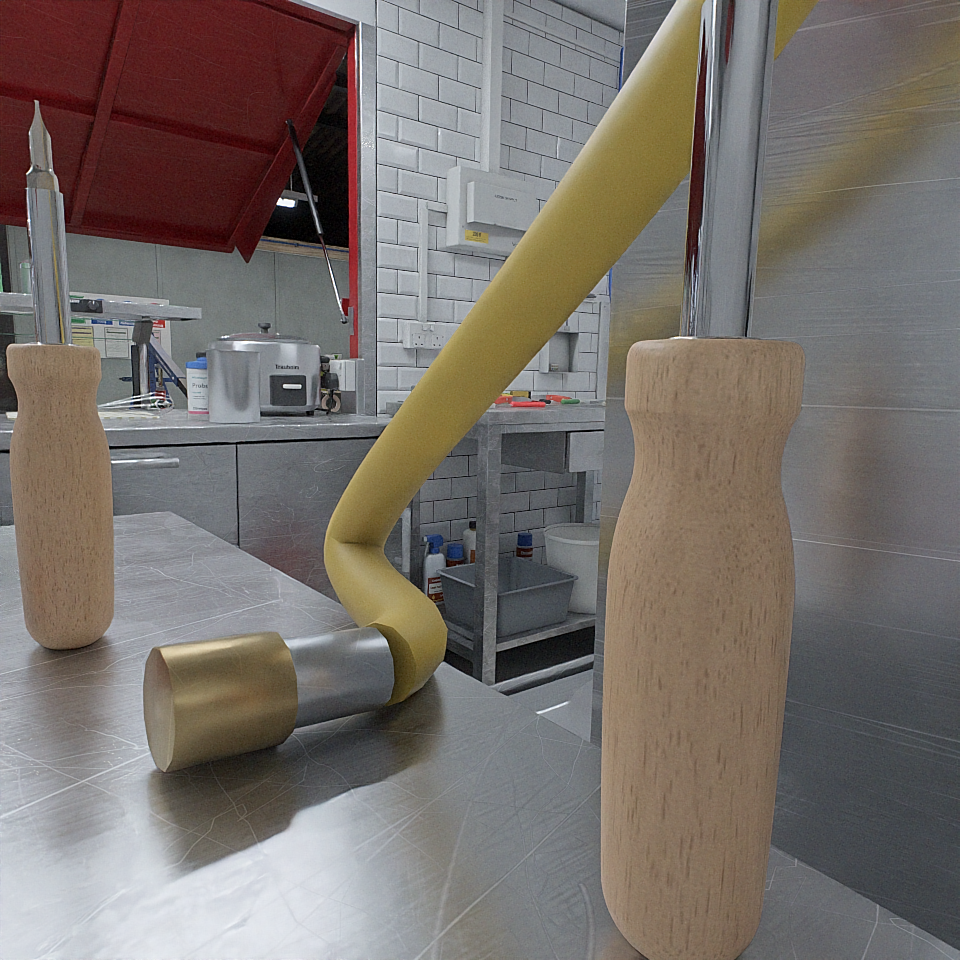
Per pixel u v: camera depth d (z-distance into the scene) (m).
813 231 0.232
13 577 0.348
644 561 0.115
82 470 0.250
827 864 0.252
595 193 0.180
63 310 0.249
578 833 0.163
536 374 2.839
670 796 0.116
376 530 0.298
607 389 0.274
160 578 0.350
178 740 0.171
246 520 1.727
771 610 0.112
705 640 0.111
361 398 2.164
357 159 2.311
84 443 0.251
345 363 2.128
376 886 0.145
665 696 0.114
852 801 0.245
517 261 0.203
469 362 0.229
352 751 0.195
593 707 0.292
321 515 1.843
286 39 2.353
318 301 8.496
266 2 2.138
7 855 0.153
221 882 0.145
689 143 0.167
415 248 2.442
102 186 2.798
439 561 2.545
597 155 0.176
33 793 0.174
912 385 0.223
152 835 0.159
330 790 0.177
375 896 0.142
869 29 0.219
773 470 0.114
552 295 0.202
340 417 2.057
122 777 0.181
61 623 0.254
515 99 2.616
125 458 1.550
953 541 0.222
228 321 7.901
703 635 0.111
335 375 2.139
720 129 0.110
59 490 0.247
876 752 0.240
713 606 0.110
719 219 0.111
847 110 0.224
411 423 0.257
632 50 0.256
